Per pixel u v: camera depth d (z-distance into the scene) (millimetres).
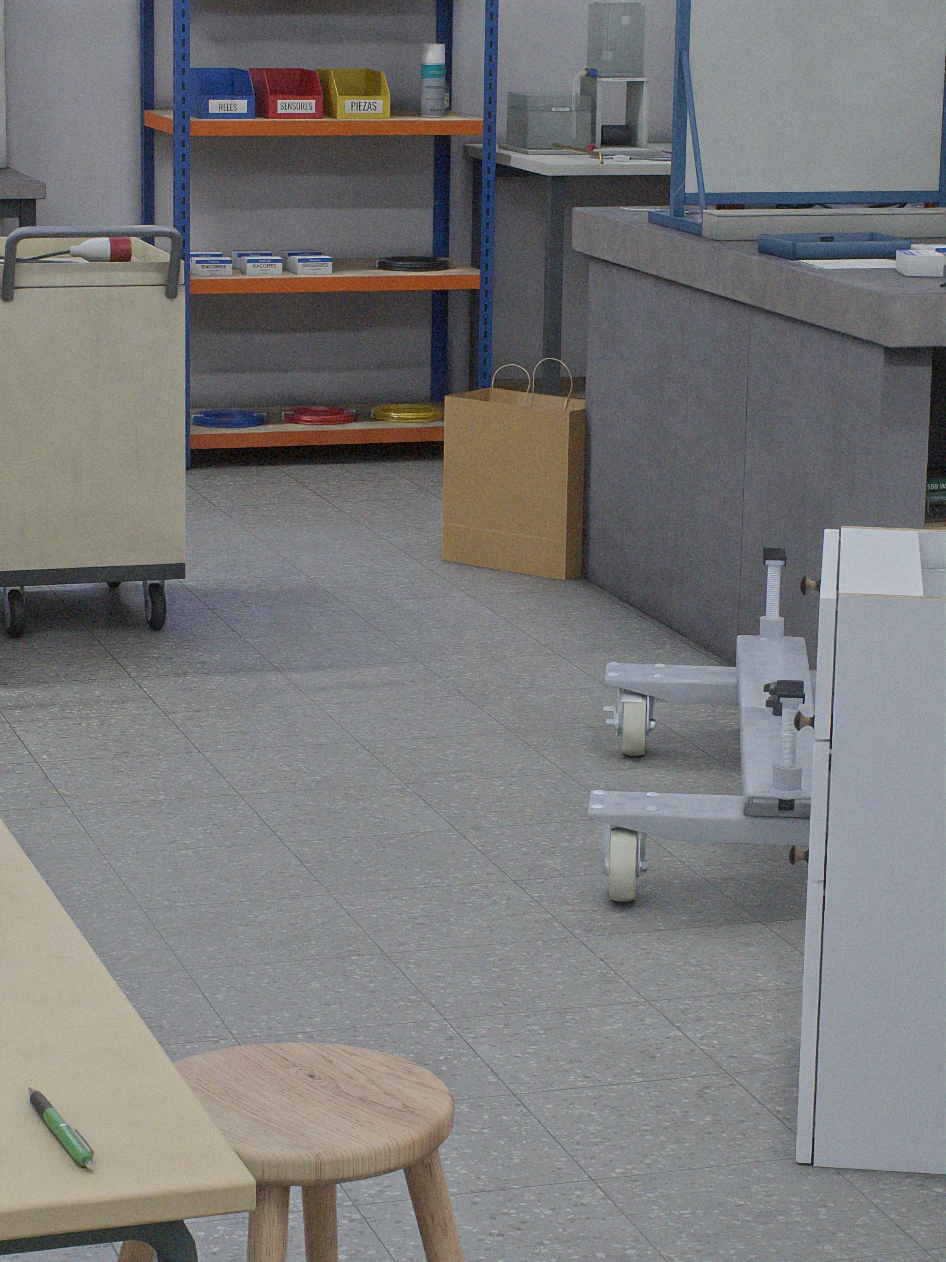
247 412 9038
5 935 2395
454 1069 4271
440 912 4941
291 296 9240
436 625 6932
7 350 6548
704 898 5037
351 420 9022
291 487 8557
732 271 6462
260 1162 2779
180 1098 2073
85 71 8921
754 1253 3700
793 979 4660
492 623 6962
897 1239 3747
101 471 6662
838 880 3881
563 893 5049
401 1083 2956
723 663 6629
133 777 5675
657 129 9474
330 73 8784
